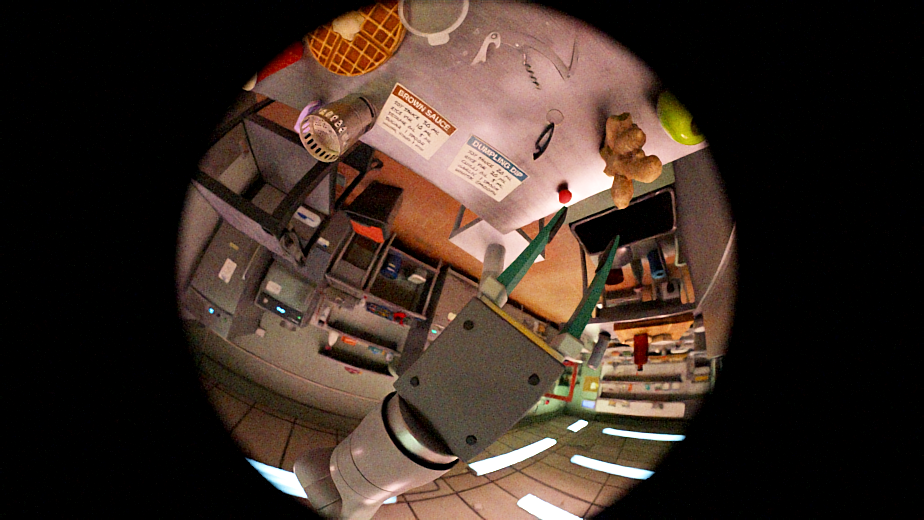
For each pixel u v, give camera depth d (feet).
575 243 5.156
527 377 0.285
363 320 7.840
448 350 0.350
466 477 4.696
